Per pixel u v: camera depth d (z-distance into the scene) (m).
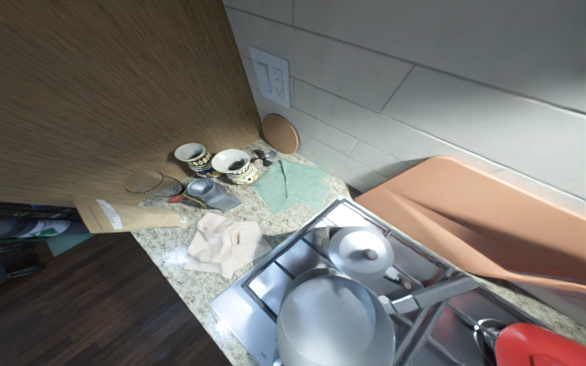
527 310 0.349
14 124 0.214
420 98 0.186
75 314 0.997
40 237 1.185
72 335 0.949
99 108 0.255
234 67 0.340
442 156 0.222
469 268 0.365
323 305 0.312
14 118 0.210
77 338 0.942
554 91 0.124
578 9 0.096
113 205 0.294
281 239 0.418
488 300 0.354
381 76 0.193
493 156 0.187
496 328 0.330
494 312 0.344
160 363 0.895
